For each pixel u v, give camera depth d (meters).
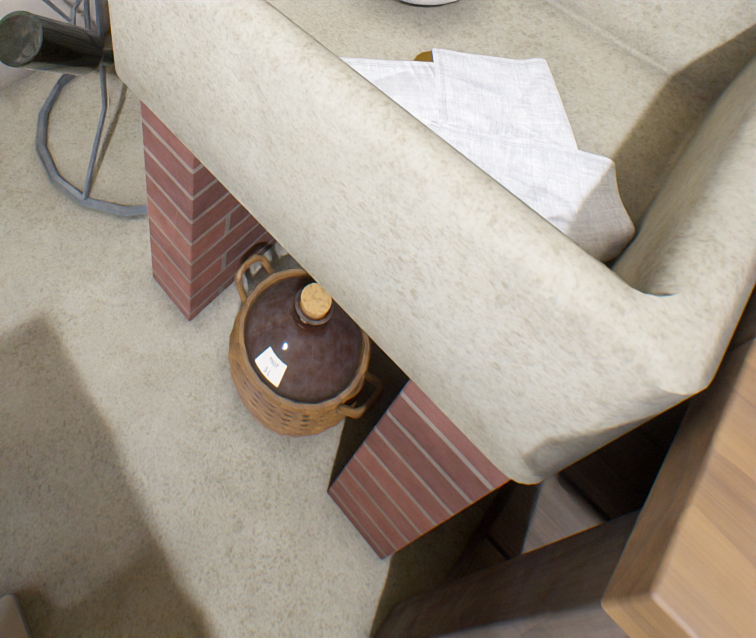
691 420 0.348
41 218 1.266
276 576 0.911
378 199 0.454
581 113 0.698
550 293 0.369
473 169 0.412
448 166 0.412
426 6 0.803
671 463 0.334
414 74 0.717
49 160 1.338
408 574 0.924
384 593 0.908
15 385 1.056
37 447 0.998
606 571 0.399
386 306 0.512
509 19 0.798
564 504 0.790
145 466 0.991
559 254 0.374
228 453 1.012
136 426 1.028
